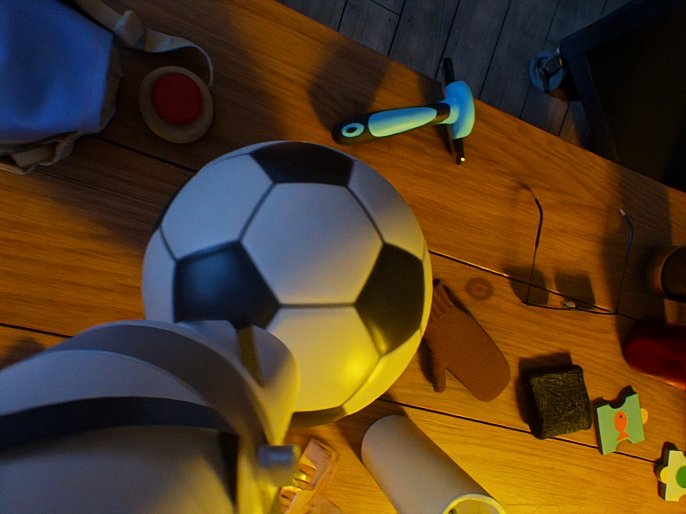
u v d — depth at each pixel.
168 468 0.078
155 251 0.284
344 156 0.305
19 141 0.323
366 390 0.286
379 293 0.262
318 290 0.247
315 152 0.293
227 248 0.252
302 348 0.251
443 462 0.421
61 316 0.408
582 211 0.568
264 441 0.119
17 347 0.401
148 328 0.118
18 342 0.401
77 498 0.063
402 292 0.275
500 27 1.346
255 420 0.115
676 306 0.630
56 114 0.294
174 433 0.086
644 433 0.637
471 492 0.376
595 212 0.574
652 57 1.270
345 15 1.207
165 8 0.407
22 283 0.397
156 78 0.374
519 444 0.577
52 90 0.293
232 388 0.113
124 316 0.423
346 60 0.460
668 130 1.316
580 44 1.191
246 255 0.249
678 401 0.648
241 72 0.431
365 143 0.454
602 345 0.600
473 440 0.556
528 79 1.393
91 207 0.406
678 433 0.653
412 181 0.496
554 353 0.578
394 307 0.270
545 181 0.547
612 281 0.594
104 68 0.295
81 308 0.412
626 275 0.599
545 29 1.391
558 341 0.578
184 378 0.102
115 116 0.404
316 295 0.247
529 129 0.532
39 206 0.394
